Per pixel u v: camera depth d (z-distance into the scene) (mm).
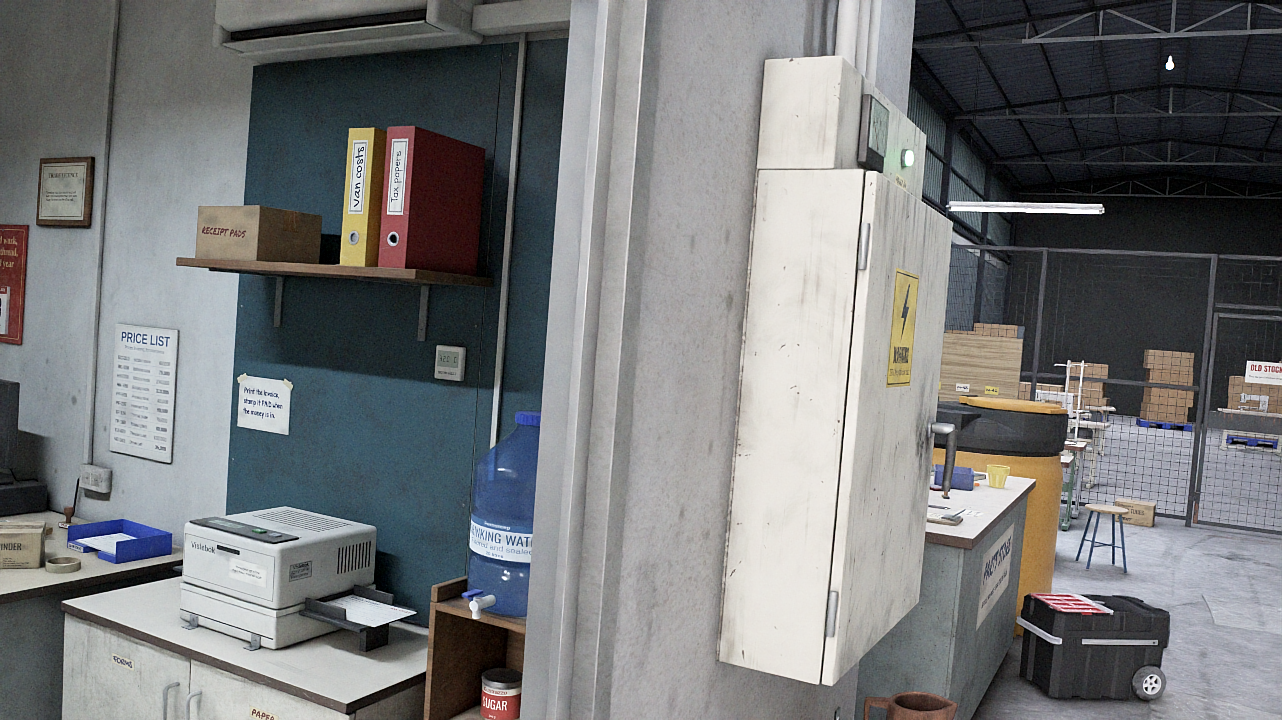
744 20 1278
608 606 1077
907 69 2030
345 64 2687
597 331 1063
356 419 2666
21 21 3440
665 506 1195
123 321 3149
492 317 2453
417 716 2221
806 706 1790
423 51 2558
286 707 2113
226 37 2677
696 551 1289
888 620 1557
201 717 2245
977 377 6439
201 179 2969
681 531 1242
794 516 1327
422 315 2547
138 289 3112
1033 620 4542
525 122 2407
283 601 2277
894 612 1590
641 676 1178
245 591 2307
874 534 1425
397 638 2438
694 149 1180
